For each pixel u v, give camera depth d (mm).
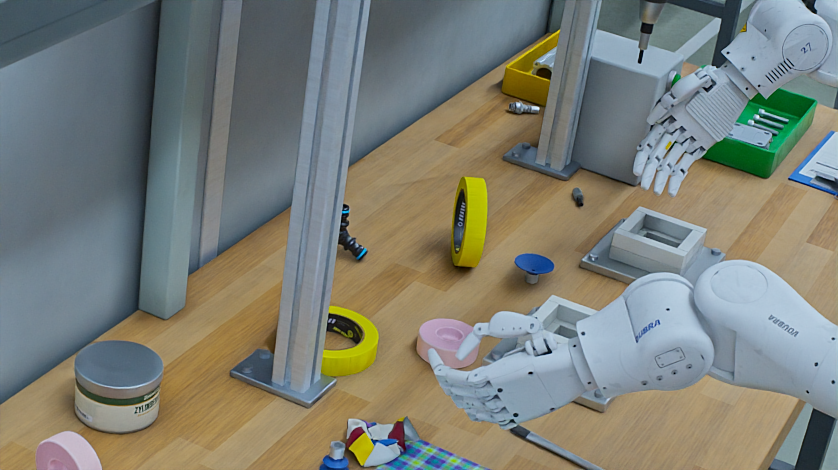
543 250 2167
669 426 1837
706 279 1586
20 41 1226
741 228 2309
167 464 1648
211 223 2010
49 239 1701
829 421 2927
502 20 2697
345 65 1610
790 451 3443
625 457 1772
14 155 1596
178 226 1839
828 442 2960
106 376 1665
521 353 1614
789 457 3423
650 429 1827
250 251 2057
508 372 1607
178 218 1833
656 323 1568
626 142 2360
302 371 1769
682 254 2101
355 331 1898
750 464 1791
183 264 1879
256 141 2053
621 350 1573
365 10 1609
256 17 1948
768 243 2279
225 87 1930
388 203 2225
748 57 1976
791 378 1539
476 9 2577
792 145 2571
